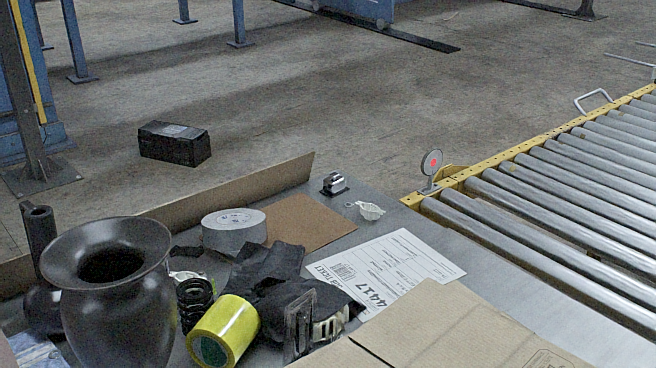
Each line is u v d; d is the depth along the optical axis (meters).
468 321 1.093
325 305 1.172
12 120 3.631
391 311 1.117
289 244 1.405
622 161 1.814
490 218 1.538
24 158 3.671
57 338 1.158
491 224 1.536
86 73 4.933
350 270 1.335
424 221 1.510
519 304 1.239
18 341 1.145
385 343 1.046
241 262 1.342
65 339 1.155
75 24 4.736
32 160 3.400
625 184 1.674
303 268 1.345
